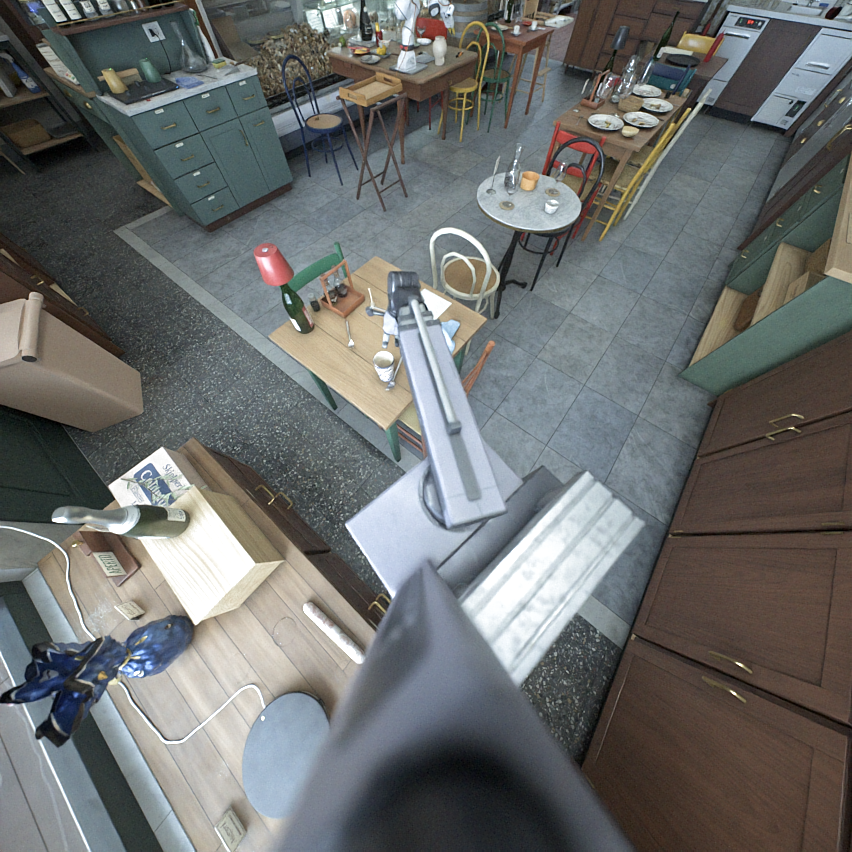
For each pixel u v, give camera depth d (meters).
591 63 4.534
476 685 0.078
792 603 0.868
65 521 0.605
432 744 0.071
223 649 0.925
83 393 1.601
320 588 1.003
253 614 0.968
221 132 2.408
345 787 0.074
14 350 1.312
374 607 1.179
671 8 3.779
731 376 1.851
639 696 1.094
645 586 1.480
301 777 0.765
